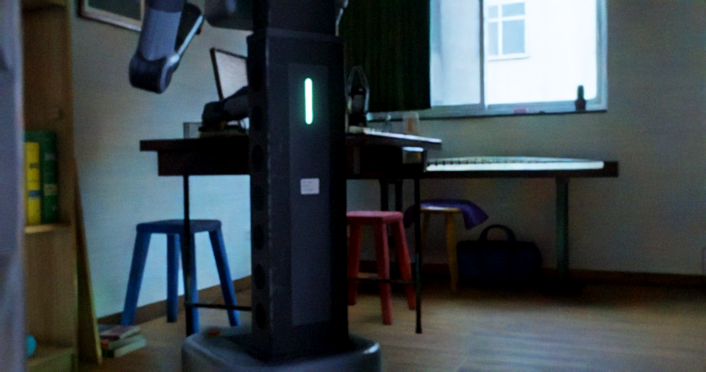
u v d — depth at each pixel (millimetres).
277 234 1537
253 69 1576
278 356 1538
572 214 4021
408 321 3085
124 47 3024
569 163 3773
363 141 2106
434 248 4356
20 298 518
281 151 1540
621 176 3910
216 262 2979
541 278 4092
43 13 2357
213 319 3186
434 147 2807
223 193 3739
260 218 1563
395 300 3580
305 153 1571
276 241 1535
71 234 2332
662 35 3809
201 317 3234
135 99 3089
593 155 3967
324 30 1615
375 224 3091
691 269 3781
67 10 2317
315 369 1525
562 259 3712
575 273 4015
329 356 1571
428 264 4366
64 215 2343
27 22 2388
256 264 1585
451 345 2658
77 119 2770
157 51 1629
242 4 1624
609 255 3946
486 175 3838
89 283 2418
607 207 3944
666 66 3805
